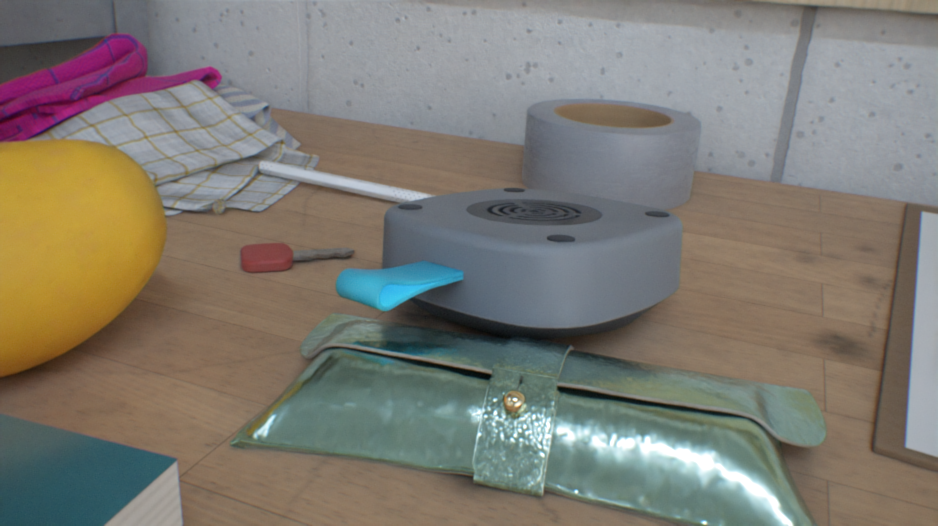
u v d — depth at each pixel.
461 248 0.279
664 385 0.238
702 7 0.552
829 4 0.505
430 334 0.266
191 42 0.724
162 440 0.239
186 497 0.215
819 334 0.332
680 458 0.219
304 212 0.441
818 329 0.337
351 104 0.682
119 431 0.242
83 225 0.248
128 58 0.539
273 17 0.684
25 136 0.449
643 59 0.578
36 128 0.443
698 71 0.566
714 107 0.570
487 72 0.626
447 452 0.229
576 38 0.591
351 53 0.666
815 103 0.544
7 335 0.238
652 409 0.229
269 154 0.517
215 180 0.464
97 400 0.257
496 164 0.561
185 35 0.724
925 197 0.537
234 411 0.255
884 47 0.518
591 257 0.268
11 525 0.172
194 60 0.729
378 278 0.256
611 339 0.317
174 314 0.316
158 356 0.285
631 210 0.332
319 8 0.664
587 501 0.222
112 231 0.256
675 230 0.308
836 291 0.377
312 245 0.394
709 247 0.425
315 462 0.233
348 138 0.608
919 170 0.533
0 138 0.479
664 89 0.579
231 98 0.554
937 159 0.527
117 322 0.307
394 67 0.655
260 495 0.218
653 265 0.294
